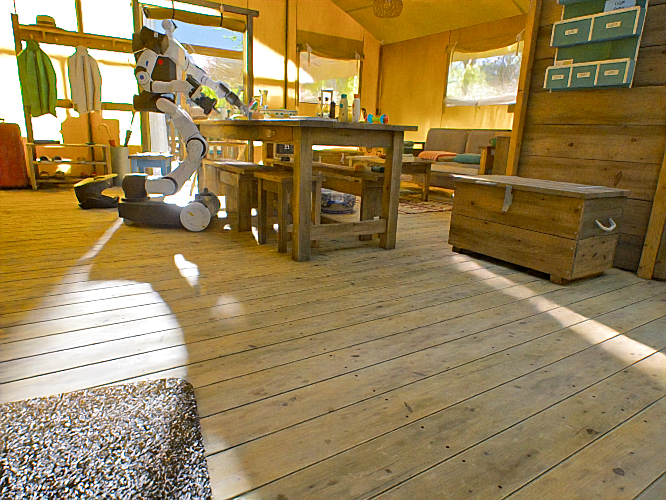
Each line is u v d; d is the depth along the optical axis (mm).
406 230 3385
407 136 6800
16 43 4543
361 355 1441
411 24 6113
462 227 2719
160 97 3033
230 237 2946
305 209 2392
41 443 957
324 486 901
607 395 1268
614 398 1255
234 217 3619
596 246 2258
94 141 5198
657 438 1091
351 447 1018
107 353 1389
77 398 1121
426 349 1500
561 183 2495
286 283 2096
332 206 3896
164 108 3026
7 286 1915
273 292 1972
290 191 2561
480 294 2066
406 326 1675
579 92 2636
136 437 988
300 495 876
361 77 6948
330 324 1665
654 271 2364
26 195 4277
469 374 1352
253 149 6168
